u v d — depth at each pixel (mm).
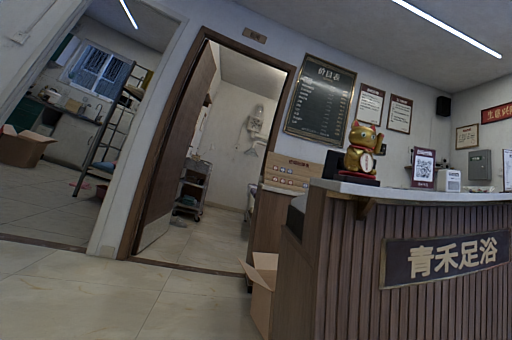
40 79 1626
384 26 2558
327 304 462
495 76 3450
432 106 3658
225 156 3787
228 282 1140
